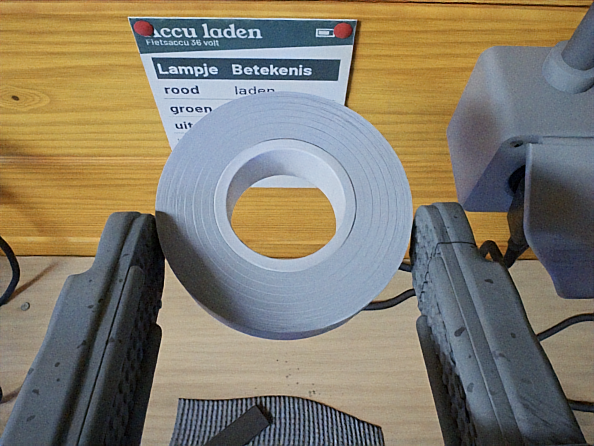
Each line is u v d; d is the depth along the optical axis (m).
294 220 0.415
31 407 0.092
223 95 0.278
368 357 0.434
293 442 0.401
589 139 0.227
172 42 0.245
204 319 0.447
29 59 0.258
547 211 0.228
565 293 0.231
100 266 0.119
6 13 0.233
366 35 0.245
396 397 0.419
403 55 0.257
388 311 0.453
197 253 0.137
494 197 0.276
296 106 0.153
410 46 0.252
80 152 0.331
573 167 0.227
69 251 0.470
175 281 0.463
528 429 0.088
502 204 0.283
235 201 0.160
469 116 0.270
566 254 0.230
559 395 0.093
